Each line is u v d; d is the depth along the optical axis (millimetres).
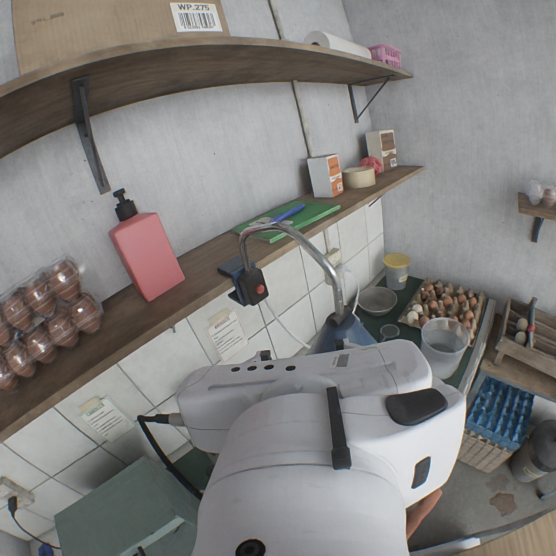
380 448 79
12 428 192
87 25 149
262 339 772
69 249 381
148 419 171
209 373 208
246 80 487
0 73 179
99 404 467
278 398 113
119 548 233
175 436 637
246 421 106
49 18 114
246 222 597
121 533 259
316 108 683
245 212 626
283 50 337
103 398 476
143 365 533
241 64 368
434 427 85
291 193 708
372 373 165
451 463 92
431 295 904
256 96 546
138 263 357
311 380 151
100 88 248
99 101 290
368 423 90
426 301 890
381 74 601
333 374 177
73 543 220
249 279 367
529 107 409
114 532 259
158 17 198
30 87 143
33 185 304
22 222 306
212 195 555
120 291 461
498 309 822
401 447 82
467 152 663
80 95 216
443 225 882
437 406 91
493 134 556
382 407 101
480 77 478
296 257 779
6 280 303
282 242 456
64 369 277
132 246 344
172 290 401
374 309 981
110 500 317
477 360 641
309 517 52
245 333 716
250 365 213
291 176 692
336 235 886
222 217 588
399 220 1037
